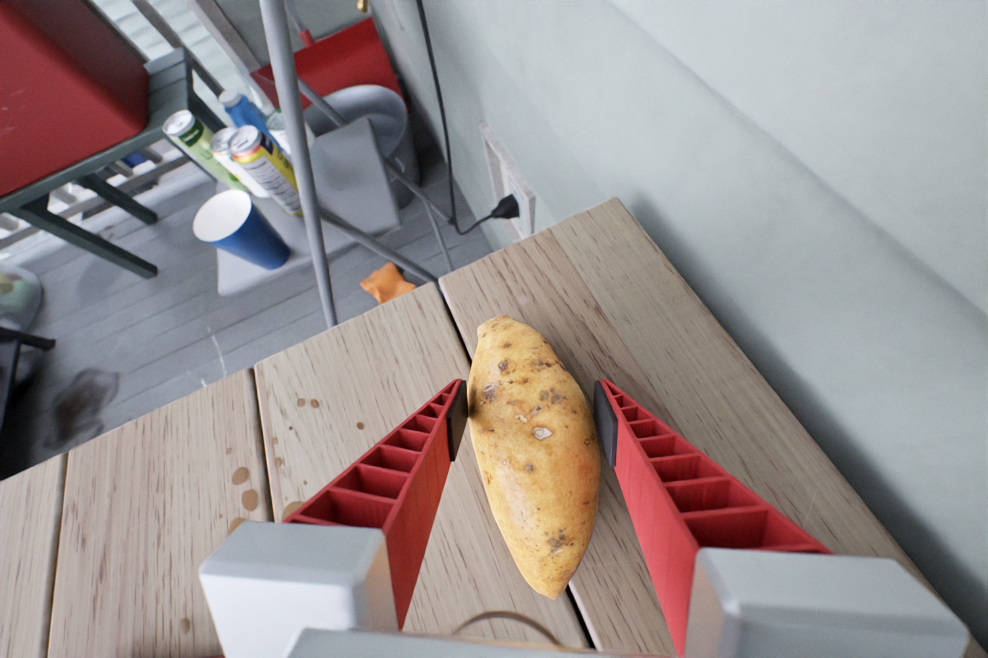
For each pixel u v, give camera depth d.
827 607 0.051
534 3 0.259
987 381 0.110
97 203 1.434
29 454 1.140
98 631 0.178
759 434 0.161
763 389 0.167
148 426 0.219
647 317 0.190
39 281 1.458
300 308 1.172
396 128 1.265
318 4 1.248
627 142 0.224
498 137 0.512
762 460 0.157
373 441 0.190
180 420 0.216
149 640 0.172
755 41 0.124
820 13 0.105
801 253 0.149
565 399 0.138
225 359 1.147
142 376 1.179
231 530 0.185
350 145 0.750
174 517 0.194
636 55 0.189
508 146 0.458
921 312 0.119
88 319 1.325
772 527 0.073
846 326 0.144
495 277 0.216
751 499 0.078
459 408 0.138
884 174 0.106
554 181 0.371
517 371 0.145
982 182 0.089
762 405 0.165
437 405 0.130
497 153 0.509
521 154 0.427
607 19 0.198
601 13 0.201
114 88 0.901
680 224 0.209
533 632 0.148
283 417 0.205
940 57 0.087
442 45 0.556
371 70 1.309
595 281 0.203
